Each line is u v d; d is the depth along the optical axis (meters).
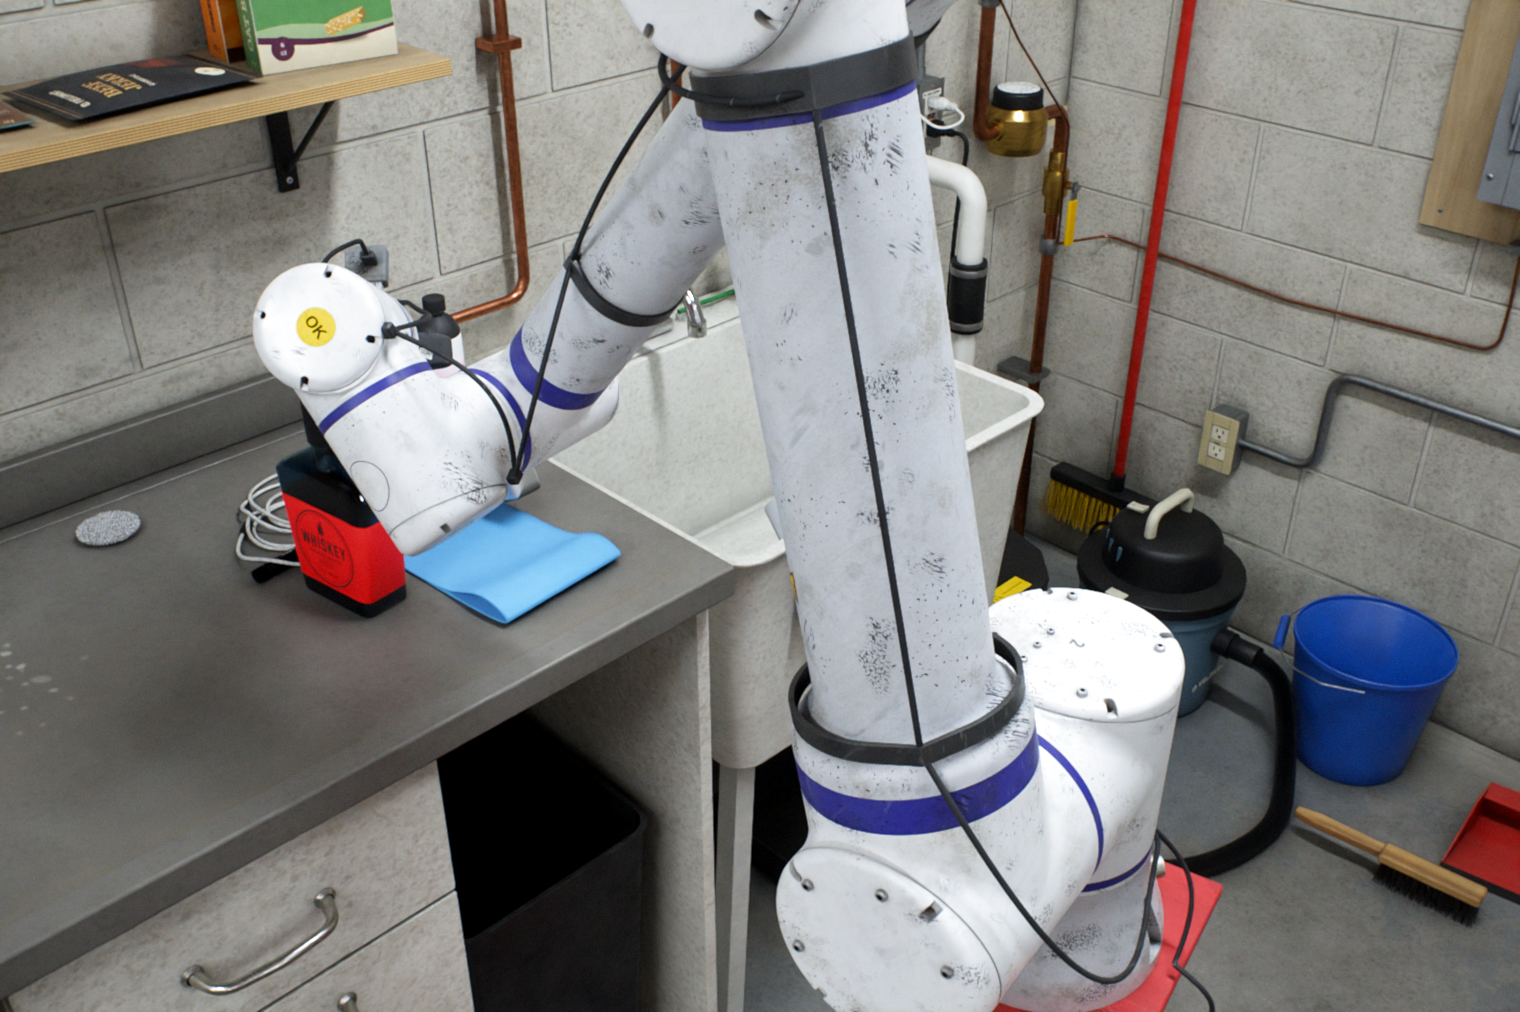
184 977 1.250
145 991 1.230
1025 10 2.619
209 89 1.435
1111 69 2.721
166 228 1.640
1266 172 2.575
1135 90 2.701
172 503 1.662
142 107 1.402
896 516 0.823
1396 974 2.225
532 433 1.200
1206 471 2.896
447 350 1.342
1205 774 2.611
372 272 1.298
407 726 1.327
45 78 1.490
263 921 1.295
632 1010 1.938
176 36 1.570
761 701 1.784
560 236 2.049
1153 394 2.919
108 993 1.203
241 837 1.214
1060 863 0.961
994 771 0.881
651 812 1.844
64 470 1.638
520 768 1.996
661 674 1.704
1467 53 2.248
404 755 1.313
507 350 1.206
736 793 1.872
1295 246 2.591
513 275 2.015
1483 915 2.327
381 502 1.135
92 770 1.275
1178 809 2.533
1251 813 2.525
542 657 1.417
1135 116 2.721
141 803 1.240
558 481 1.707
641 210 1.030
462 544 1.585
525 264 1.974
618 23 1.983
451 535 1.189
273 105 1.443
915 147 0.772
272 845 1.241
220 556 1.568
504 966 1.694
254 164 1.690
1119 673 1.050
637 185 1.028
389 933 1.417
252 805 1.238
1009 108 2.541
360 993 1.419
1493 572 2.545
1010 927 0.913
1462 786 2.586
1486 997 2.188
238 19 1.528
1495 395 2.429
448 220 1.905
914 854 0.889
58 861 1.181
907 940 0.904
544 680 1.408
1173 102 2.597
